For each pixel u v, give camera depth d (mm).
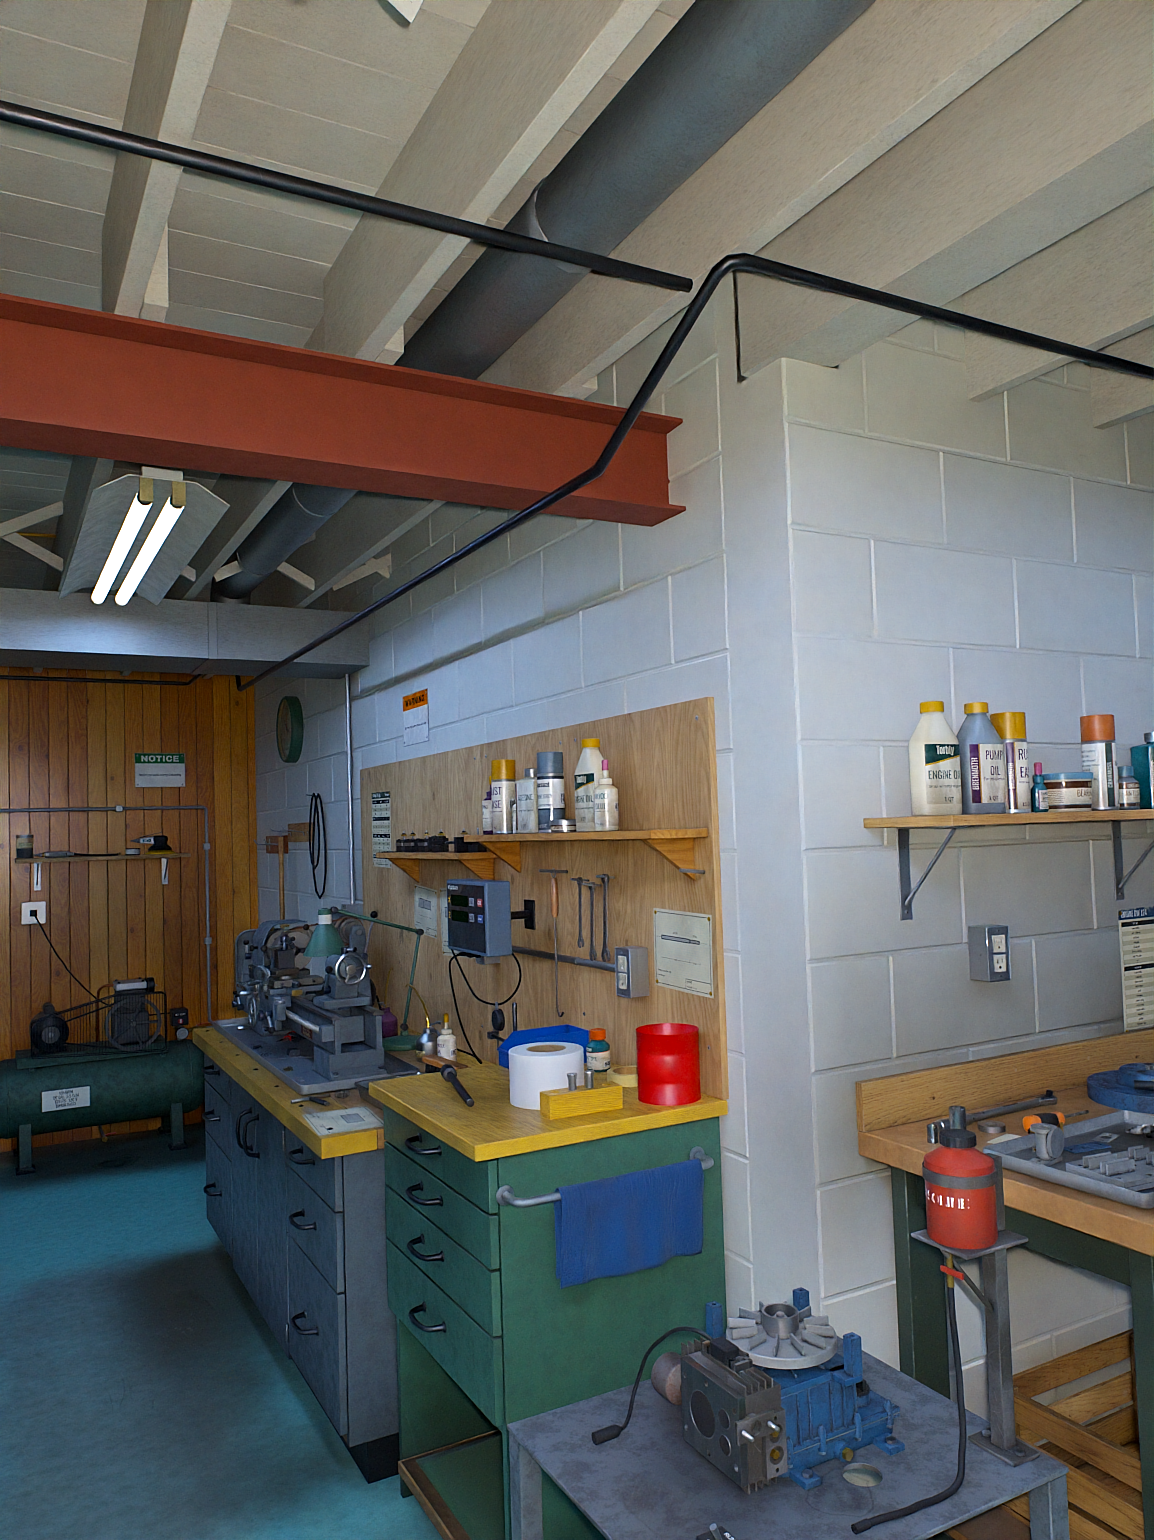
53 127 1273
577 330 2096
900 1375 1722
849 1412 1515
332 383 2042
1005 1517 1958
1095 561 2465
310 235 2014
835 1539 1333
